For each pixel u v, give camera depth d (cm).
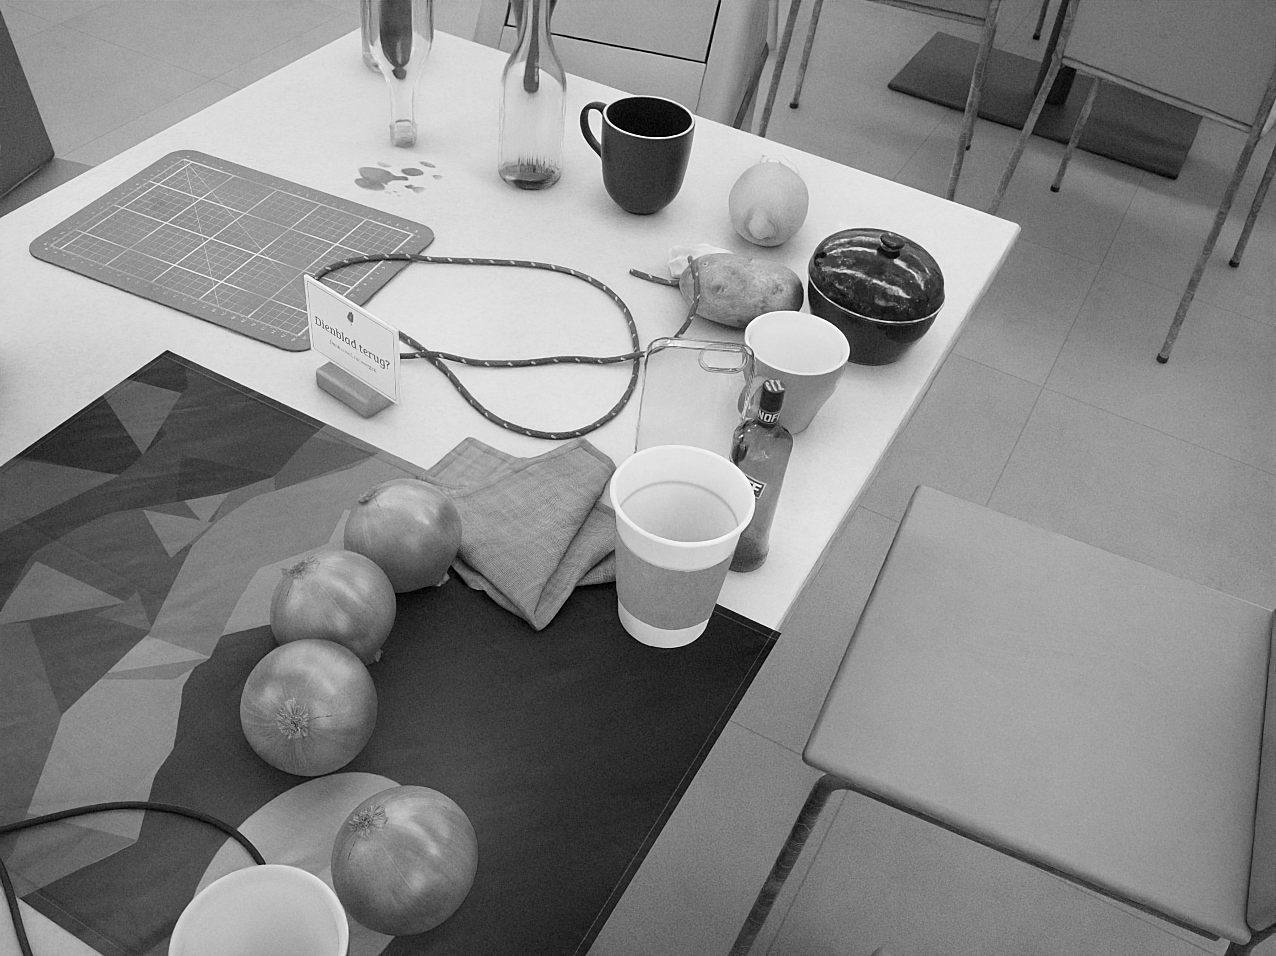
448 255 113.8
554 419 98.4
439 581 83.5
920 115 310.2
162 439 92.5
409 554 78.9
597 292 111.7
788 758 165.9
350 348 95.4
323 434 94.5
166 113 276.8
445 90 137.5
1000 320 246.6
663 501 82.5
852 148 293.8
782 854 121.7
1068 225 276.9
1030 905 153.1
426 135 129.7
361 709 70.0
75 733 73.4
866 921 149.6
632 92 156.4
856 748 111.8
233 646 79.2
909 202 128.8
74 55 293.5
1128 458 218.7
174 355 99.8
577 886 69.3
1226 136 319.1
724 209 124.2
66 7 312.3
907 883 153.8
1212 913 102.7
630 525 74.5
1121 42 221.2
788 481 95.6
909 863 155.9
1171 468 217.8
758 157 132.8
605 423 98.6
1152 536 204.5
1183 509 210.1
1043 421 224.2
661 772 75.3
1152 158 301.5
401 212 118.4
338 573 74.7
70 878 66.7
